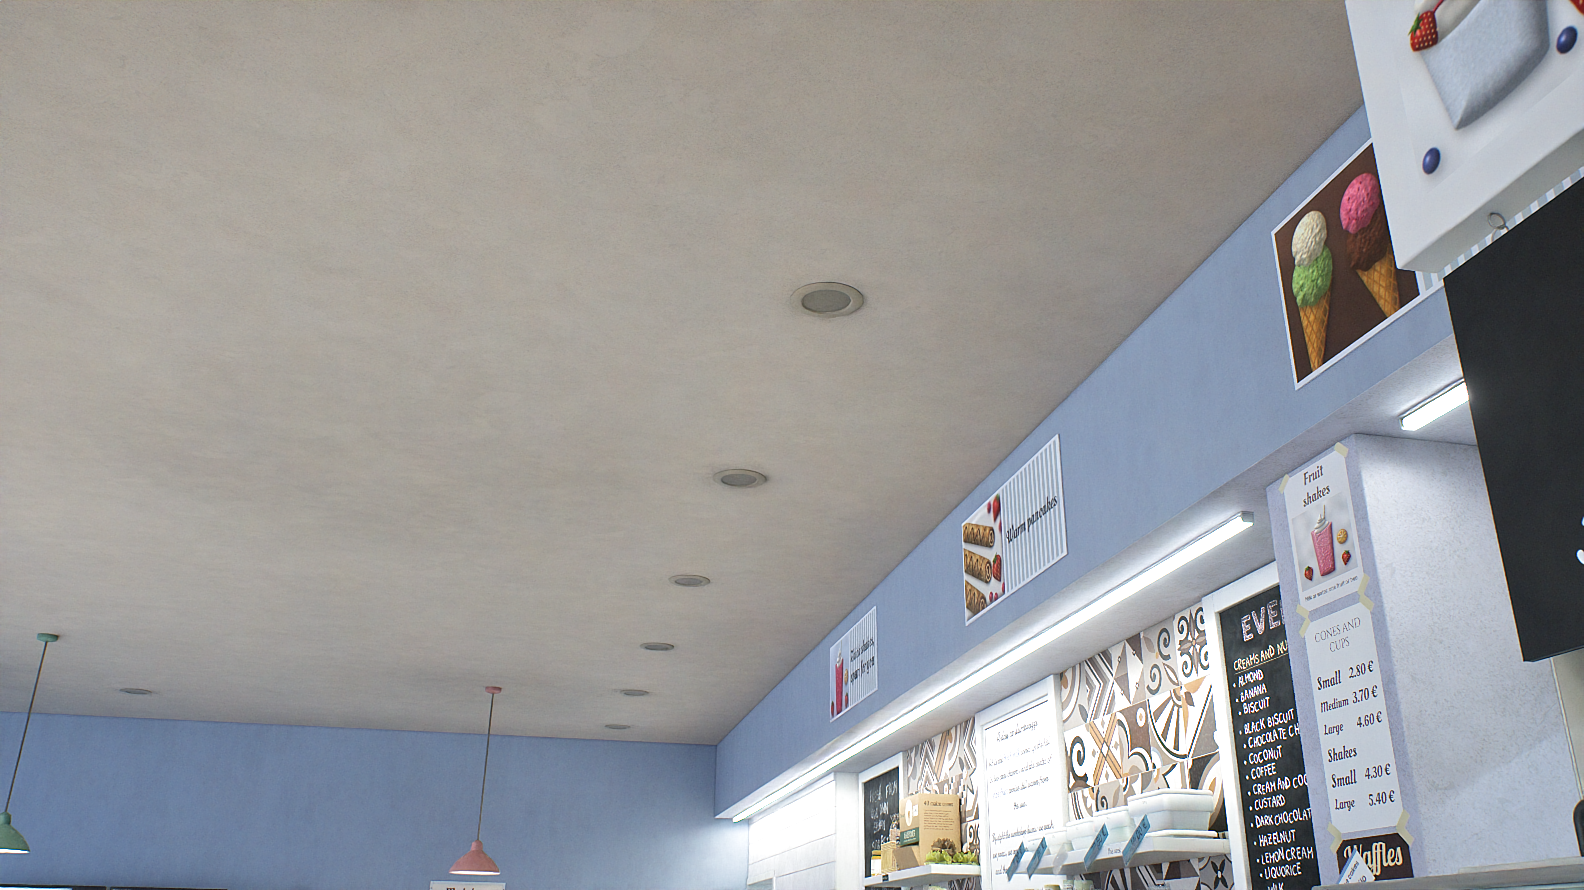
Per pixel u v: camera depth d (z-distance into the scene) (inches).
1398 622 94.99
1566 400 44.78
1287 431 102.95
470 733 381.32
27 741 356.21
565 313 130.71
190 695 331.07
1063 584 144.28
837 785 286.95
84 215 114.59
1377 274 92.99
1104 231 114.52
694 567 215.30
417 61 94.09
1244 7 87.47
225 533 201.61
